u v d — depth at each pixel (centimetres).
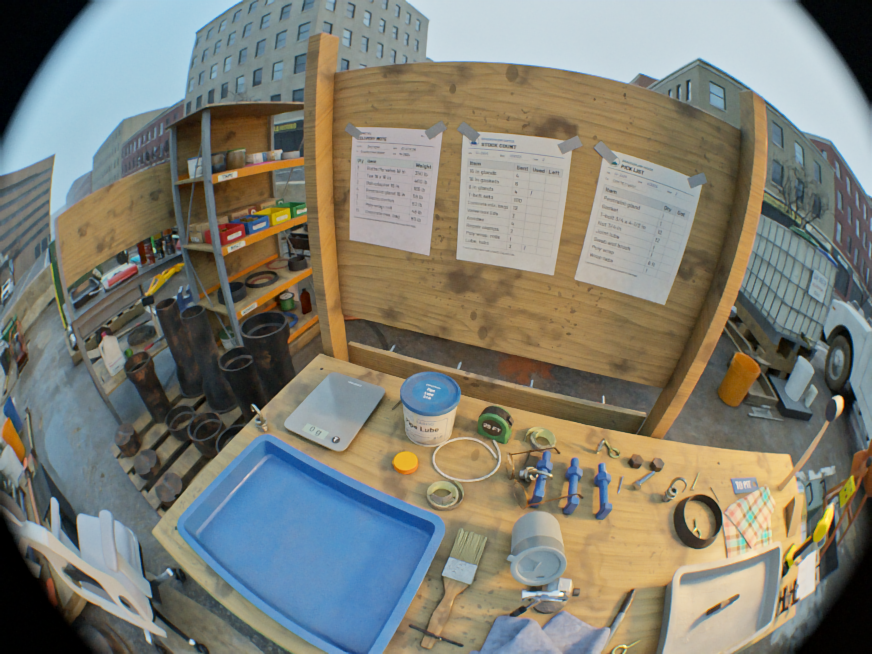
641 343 66.8
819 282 149.7
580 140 51.8
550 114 51.2
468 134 58.0
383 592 39.6
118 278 128.2
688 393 61.6
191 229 151.9
